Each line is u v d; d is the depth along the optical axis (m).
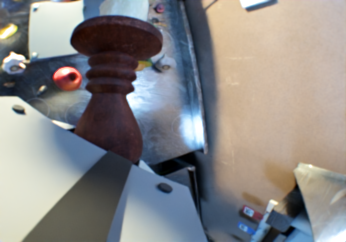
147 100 0.465
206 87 0.499
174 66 0.442
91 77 0.100
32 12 0.237
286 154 0.326
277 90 0.308
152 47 0.110
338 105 0.204
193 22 0.435
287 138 0.317
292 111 0.292
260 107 0.360
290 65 0.263
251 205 0.459
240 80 0.384
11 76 0.269
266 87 0.329
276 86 0.307
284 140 0.325
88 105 0.099
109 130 0.090
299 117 0.281
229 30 0.347
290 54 0.253
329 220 0.129
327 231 0.111
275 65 0.291
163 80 0.478
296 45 0.233
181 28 0.438
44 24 0.268
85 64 0.360
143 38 0.096
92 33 0.084
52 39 0.292
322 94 0.226
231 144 0.481
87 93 0.379
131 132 0.100
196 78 0.475
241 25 0.313
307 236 0.246
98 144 0.087
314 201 0.183
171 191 0.056
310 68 0.230
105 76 0.097
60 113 0.353
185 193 0.062
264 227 0.401
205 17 0.388
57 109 0.347
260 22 0.271
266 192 0.396
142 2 0.103
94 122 0.090
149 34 0.093
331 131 0.225
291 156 0.315
